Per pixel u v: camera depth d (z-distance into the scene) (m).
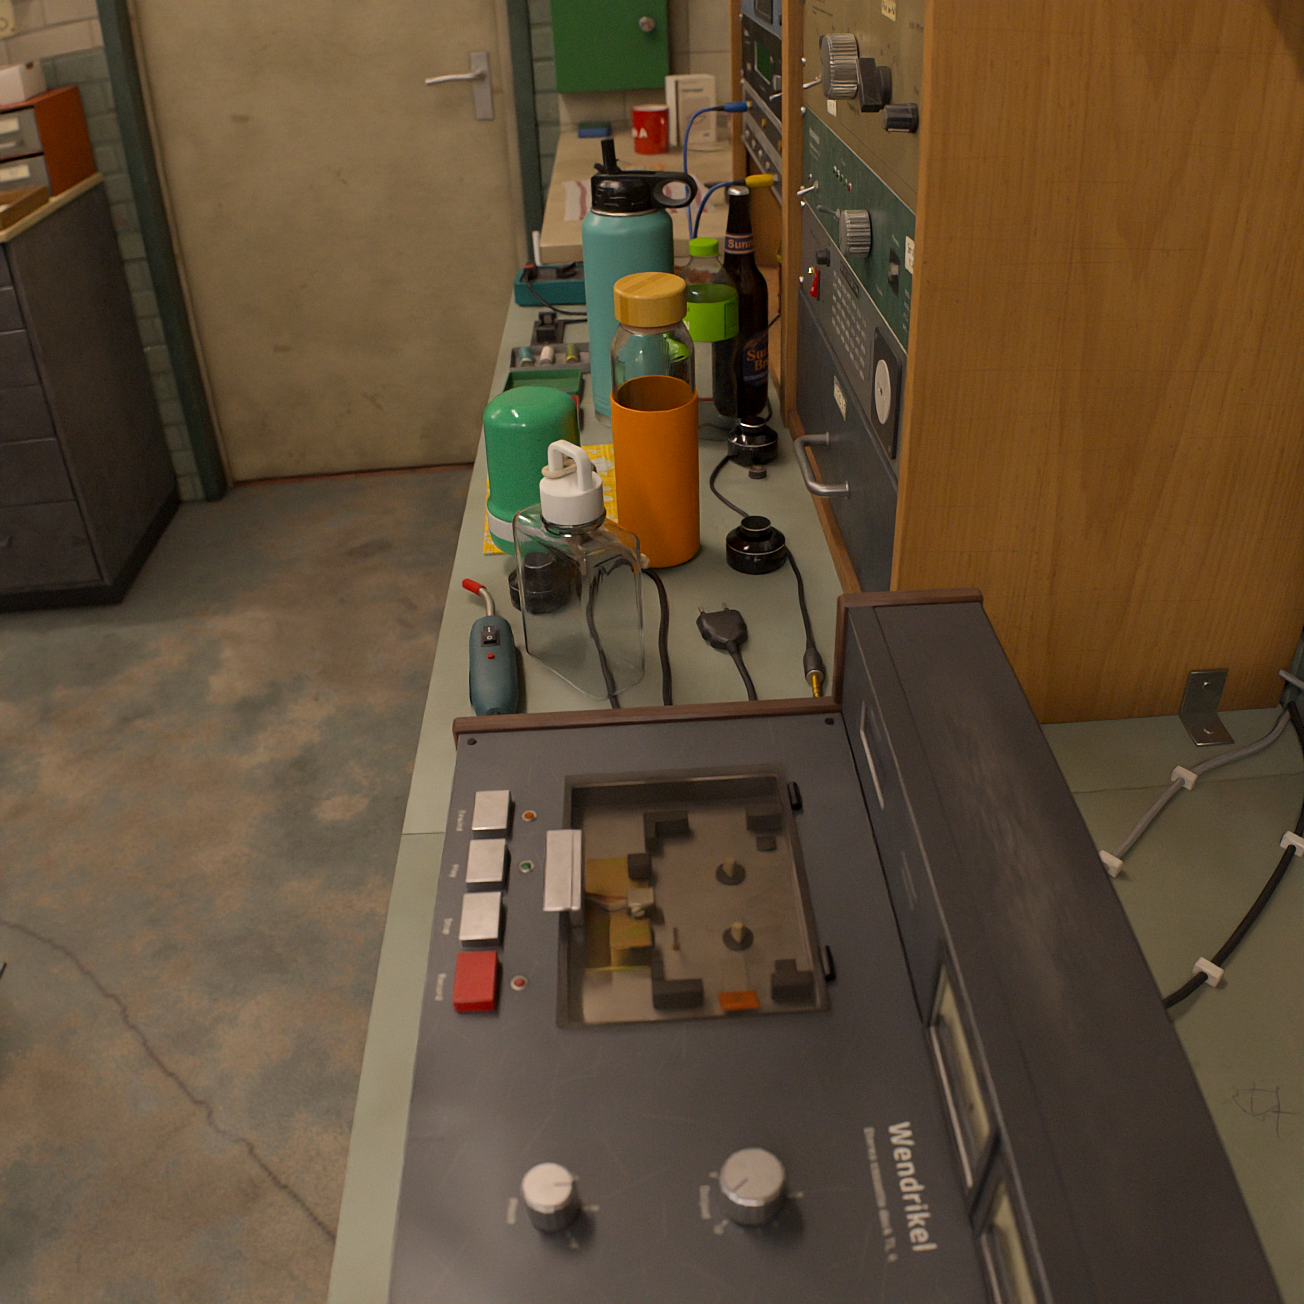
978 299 0.607
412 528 2.828
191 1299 1.271
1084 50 0.527
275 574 2.679
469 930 0.518
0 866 1.899
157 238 2.587
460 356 2.920
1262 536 0.702
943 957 0.425
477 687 0.803
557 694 0.838
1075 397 0.642
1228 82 0.535
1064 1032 0.383
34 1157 1.427
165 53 2.416
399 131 2.574
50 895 1.842
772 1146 0.430
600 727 0.645
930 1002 0.448
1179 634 0.745
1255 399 0.645
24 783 2.084
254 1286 1.289
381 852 1.915
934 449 0.660
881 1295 0.377
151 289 2.677
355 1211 0.512
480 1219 0.408
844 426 0.911
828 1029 0.474
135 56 2.391
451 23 2.433
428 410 3.004
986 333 0.618
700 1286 0.384
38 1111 1.489
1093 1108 0.358
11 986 1.677
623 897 0.552
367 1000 1.661
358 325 2.855
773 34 1.137
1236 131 0.550
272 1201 1.388
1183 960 0.612
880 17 0.676
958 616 0.595
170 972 1.706
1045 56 0.529
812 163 0.978
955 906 0.435
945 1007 0.452
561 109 2.482
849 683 0.615
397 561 2.699
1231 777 0.732
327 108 2.529
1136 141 0.555
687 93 2.270
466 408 3.006
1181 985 0.598
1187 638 0.747
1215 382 0.638
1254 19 0.514
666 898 0.561
